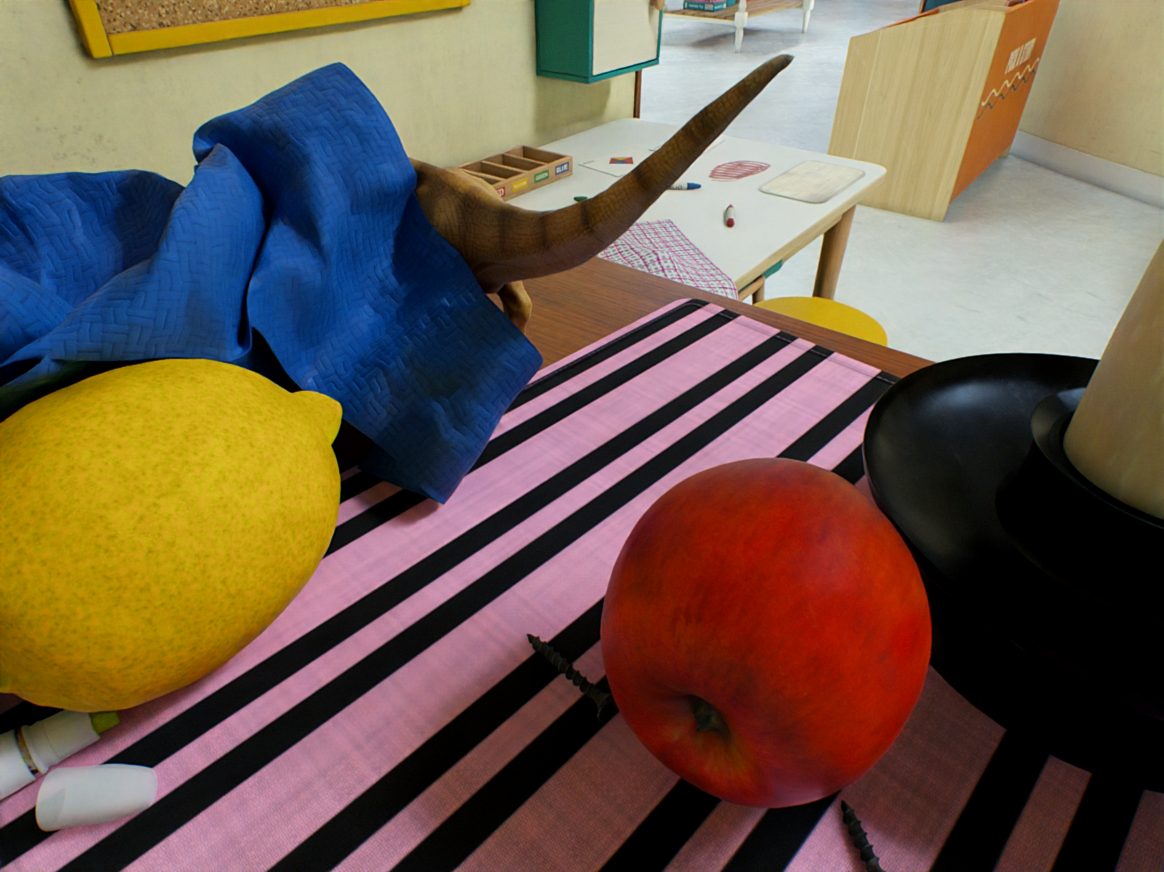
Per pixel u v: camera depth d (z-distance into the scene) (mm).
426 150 1316
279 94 235
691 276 1002
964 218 2678
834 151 2754
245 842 155
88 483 146
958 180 2601
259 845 154
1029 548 182
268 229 229
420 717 178
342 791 163
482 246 244
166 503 150
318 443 189
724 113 183
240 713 179
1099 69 2884
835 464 257
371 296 252
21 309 166
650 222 1179
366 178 235
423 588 211
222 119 231
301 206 226
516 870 151
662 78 4599
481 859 152
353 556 221
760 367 309
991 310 2095
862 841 153
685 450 263
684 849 154
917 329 2003
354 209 236
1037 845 155
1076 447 175
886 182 2693
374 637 197
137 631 147
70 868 150
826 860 152
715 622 127
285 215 230
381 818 159
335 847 154
